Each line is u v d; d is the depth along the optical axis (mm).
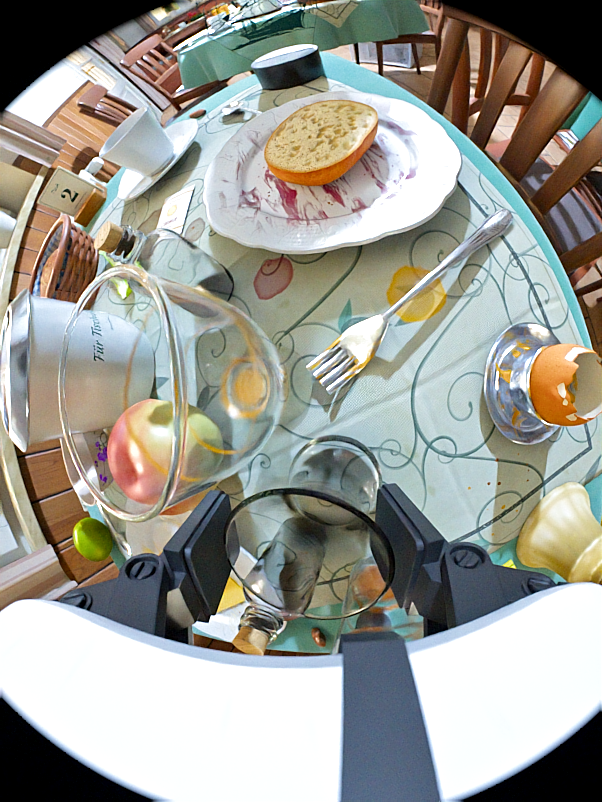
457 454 131
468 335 123
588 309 541
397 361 136
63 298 177
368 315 138
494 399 120
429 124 86
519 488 119
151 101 831
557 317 100
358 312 139
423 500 139
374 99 91
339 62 96
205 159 156
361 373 143
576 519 83
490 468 125
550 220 250
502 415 119
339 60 95
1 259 249
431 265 123
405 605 51
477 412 126
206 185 136
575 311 95
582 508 86
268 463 165
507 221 99
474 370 124
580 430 101
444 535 137
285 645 189
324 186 127
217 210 137
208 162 155
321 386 150
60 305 97
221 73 276
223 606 188
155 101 840
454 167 90
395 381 138
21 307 67
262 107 132
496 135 493
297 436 157
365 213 118
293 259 146
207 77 304
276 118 117
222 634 187
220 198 137
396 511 66
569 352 65
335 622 168
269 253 149
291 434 158
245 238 132
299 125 102
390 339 136
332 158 102
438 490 136
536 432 111
